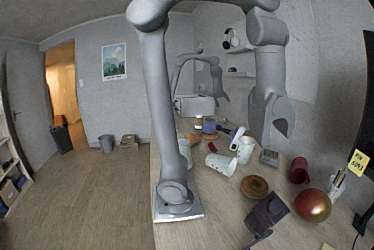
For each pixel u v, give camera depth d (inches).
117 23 51.88
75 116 134.01
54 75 95.22
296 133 17.89
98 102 67.55
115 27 52.68
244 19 23.48
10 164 17.23
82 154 66.04
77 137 89.65
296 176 13.95
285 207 6.40
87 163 58.24
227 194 13.68
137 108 75.81
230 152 22.86
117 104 71.53
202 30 52.62
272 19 4.92
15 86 21.94
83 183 43.66
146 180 51.72
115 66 62.60
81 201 34.17
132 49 61.48
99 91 65.33
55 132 54.99
